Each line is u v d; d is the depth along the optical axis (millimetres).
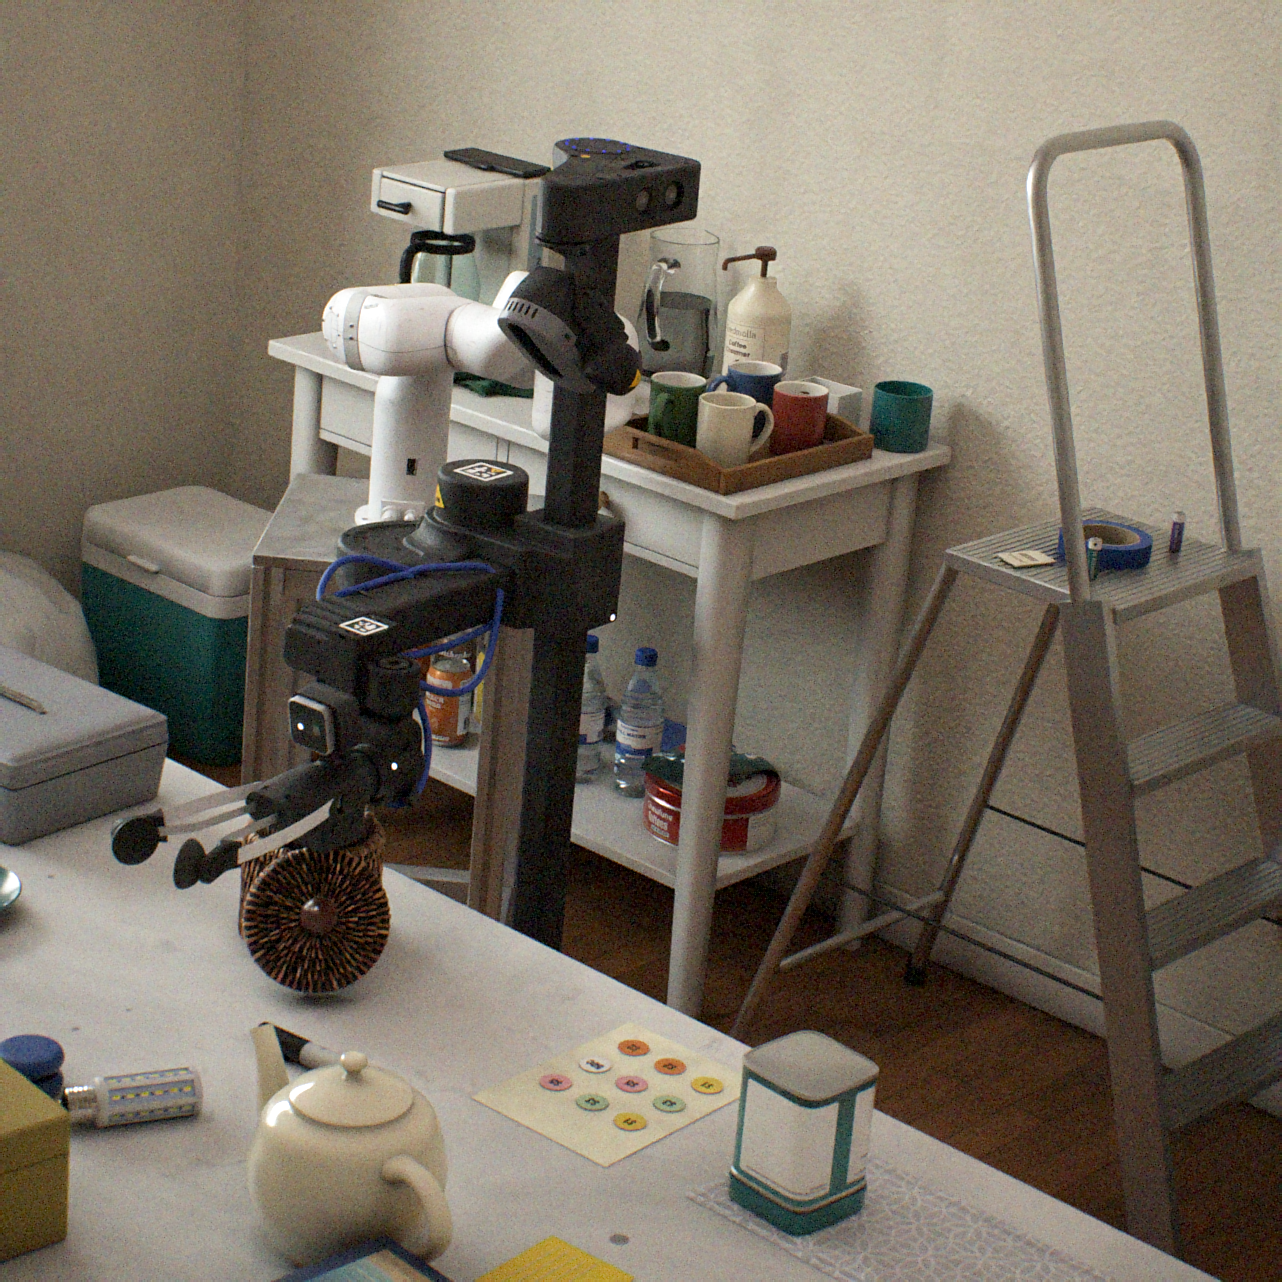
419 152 4779
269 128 5011
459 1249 2148
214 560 4690
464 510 2736
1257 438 3830
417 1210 2085
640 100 4446
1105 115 3907
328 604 2566
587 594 2716
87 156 4831
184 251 5031
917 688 4268
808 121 4239
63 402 4922
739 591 3911
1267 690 3742
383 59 4800
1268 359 3802
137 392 5033
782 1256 2175
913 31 4092
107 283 4927
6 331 4800
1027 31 3968
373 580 2630
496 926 2649
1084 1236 2235
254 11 4990
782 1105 2186
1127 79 3876
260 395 5134
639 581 4602
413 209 4340
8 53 4668
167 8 4876
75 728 2772
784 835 4207
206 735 4756
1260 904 3669
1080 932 4142
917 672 4264
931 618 3667
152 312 5013
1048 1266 2190
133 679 4856
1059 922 4164
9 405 4841
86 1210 2156
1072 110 3940
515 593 2712
